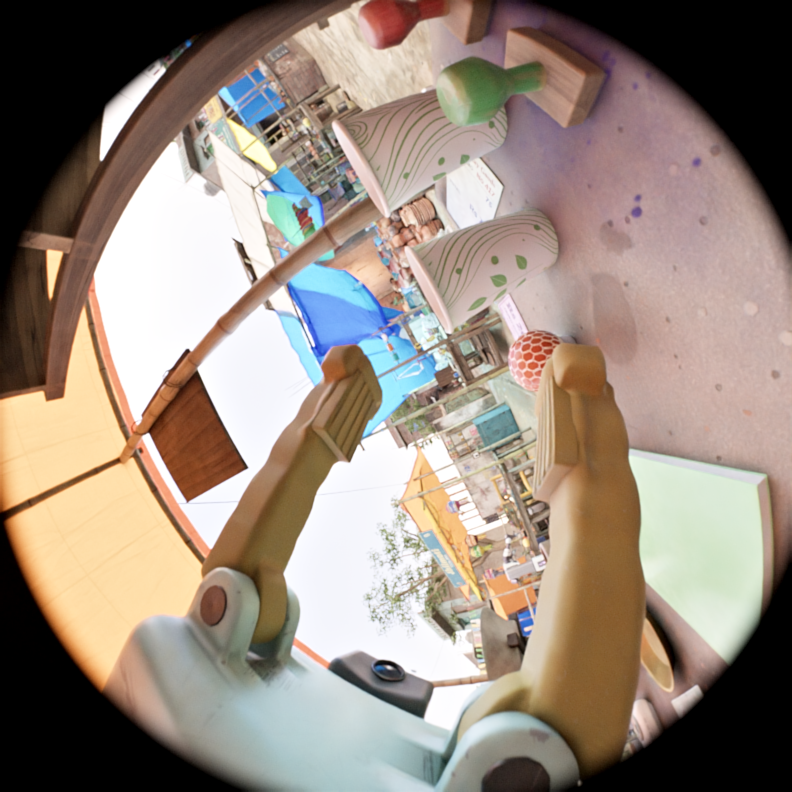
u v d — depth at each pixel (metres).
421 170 0.115
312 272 4.063
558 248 0.139
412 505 3.759
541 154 0.094
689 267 0.055
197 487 0.556
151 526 0.610
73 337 0.149
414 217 2.563
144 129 0.062
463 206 0.239
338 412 0.074
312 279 3.836
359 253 6.524
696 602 0.075
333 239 0.330
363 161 0.099
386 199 0.125
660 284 0.075
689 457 0.090
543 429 0.058
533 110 0.073
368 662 0.052
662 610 0.127
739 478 0.052
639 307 0.096
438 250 0.141
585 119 0.054
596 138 0.058
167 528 0.666
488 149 0.115
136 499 0.597
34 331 0.131
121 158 0.067
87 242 0.094
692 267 0.054
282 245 6.058
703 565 0.072
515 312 0.283
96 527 0.412
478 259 0.138
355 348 0.087
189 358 0.412
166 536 0.646
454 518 5.095
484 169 0.153
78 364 0.498
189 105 0.069
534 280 0.199
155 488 0.643
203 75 0.055
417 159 0.107
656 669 0.115
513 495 3.143
